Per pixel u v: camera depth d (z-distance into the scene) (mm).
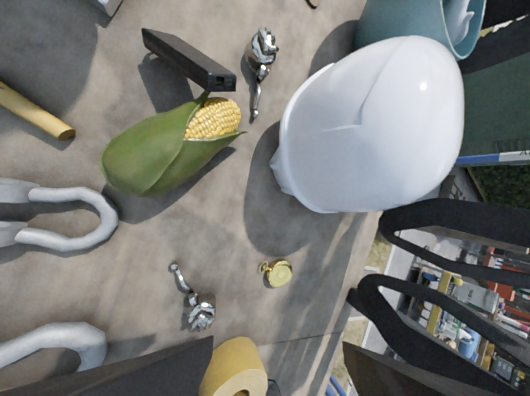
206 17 171
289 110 178
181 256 190
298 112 163
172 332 196
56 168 135
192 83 173
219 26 178
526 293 1938
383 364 52
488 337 176
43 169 132
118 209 157
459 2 195
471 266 201
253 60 188
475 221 197
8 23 115
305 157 156
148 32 129
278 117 226
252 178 219
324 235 303
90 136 142
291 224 262
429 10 171
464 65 255
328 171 145
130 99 151
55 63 128
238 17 185
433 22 176
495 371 5426
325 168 145
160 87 160
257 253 239
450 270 233
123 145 115
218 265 213
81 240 139
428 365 192
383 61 116
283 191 242
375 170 125
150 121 124
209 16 172
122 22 142
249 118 207
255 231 232
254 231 231
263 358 271
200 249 199
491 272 192
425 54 111
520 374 5075
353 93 122
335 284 339
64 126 126
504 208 182
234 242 219
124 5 141
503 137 993
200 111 134
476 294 2177
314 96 149
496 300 2180
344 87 127
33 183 128
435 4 166
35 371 145
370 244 384
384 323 239
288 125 173
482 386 162
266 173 228
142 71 152
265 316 261
